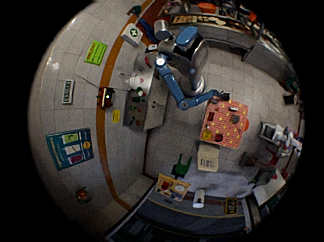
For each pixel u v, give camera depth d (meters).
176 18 0.887
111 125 1.196
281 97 0.725
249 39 0.477
